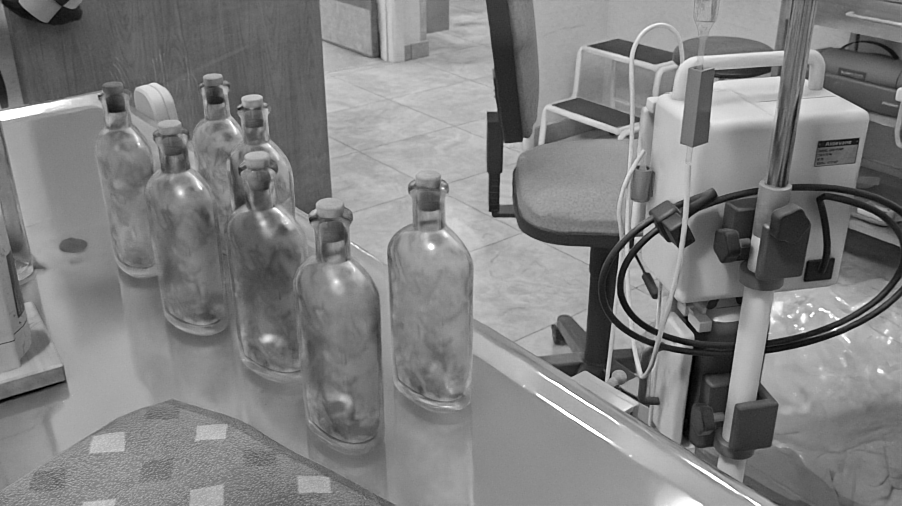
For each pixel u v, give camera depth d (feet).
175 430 2.094
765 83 2.900
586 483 2.061
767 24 11.195
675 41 12.313
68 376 2.436
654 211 2.606
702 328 2.864
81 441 2.084
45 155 3.847
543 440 2.194
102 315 2.711
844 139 2.677
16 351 2.360
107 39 8.575
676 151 2.714
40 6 2.773
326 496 1.896
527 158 7.019
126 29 8.660
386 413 2.289
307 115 10.295
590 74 13.279
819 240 2.814
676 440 3.040
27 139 4.016
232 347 2.556
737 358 2.788
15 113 4.267
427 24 18.651
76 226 3.244
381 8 16.702
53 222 3.275
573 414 2.276
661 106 2.785
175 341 2.585
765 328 2.722
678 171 2.714
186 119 9.357
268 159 2.216
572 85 13.132
